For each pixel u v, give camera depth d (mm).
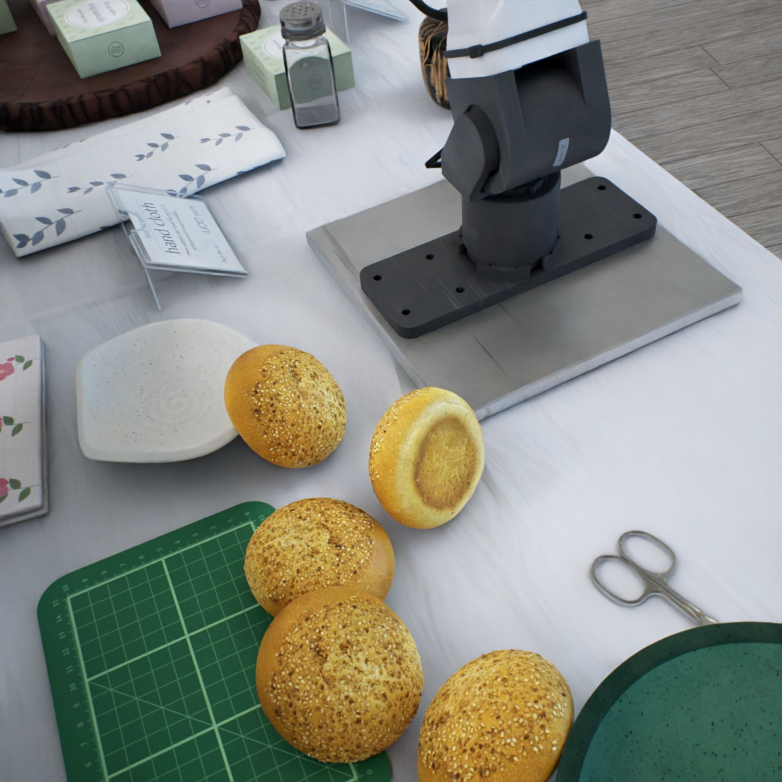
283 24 722
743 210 1798
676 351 570
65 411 577
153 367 576
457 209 668
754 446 515
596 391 553
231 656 450
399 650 405
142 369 574
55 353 615
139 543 504
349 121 787
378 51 868
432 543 488
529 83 502
